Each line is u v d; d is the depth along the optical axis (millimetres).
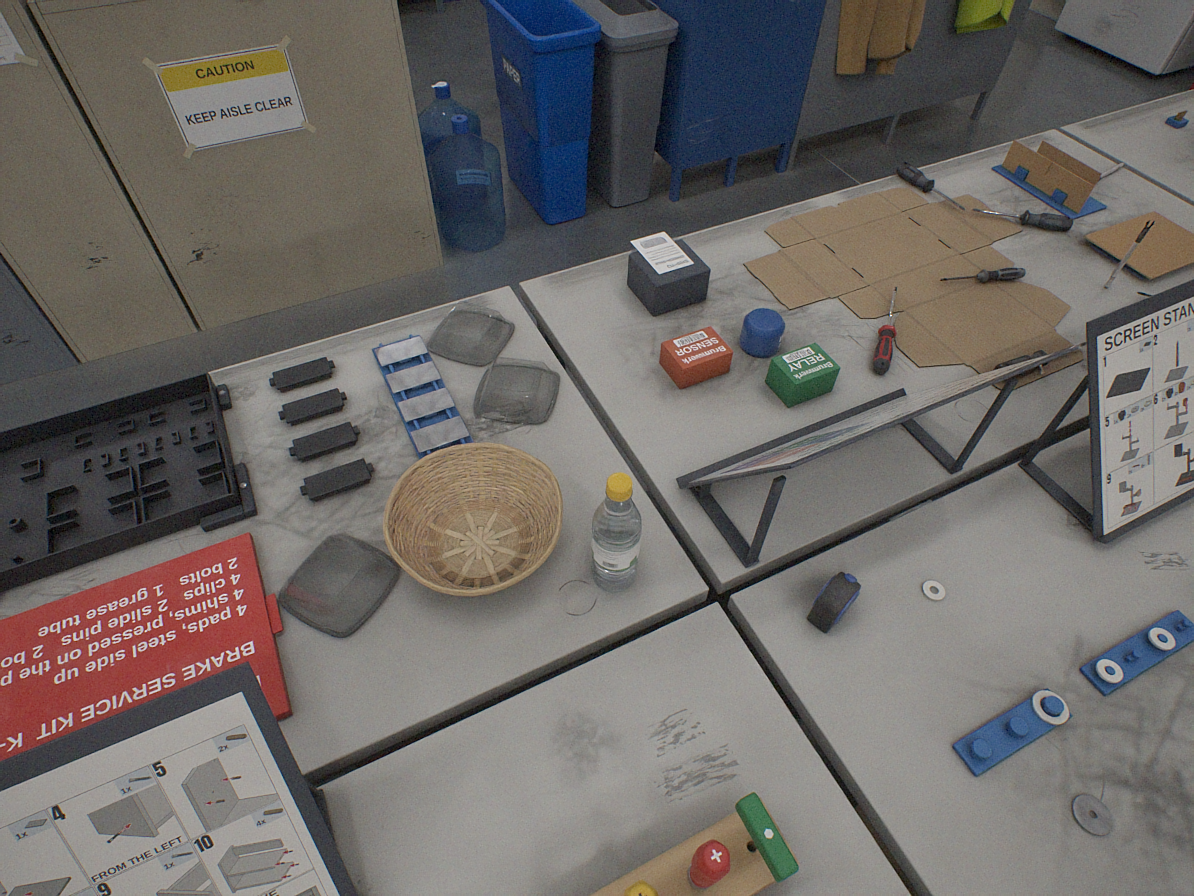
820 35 2909
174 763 637
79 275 2293
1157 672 941
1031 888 783
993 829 820
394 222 2651
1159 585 1023
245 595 978
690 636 964
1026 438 1196
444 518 1074
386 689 913
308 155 2348
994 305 1410
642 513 1090
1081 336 1360
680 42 2725
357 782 843
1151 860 802
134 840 637
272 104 2193
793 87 3033
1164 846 811
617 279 1451
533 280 1446
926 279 1460
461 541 1053
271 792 674
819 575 1026
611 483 855
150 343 2558
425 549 1037
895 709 906
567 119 2722
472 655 944
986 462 1164
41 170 2050
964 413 1230
